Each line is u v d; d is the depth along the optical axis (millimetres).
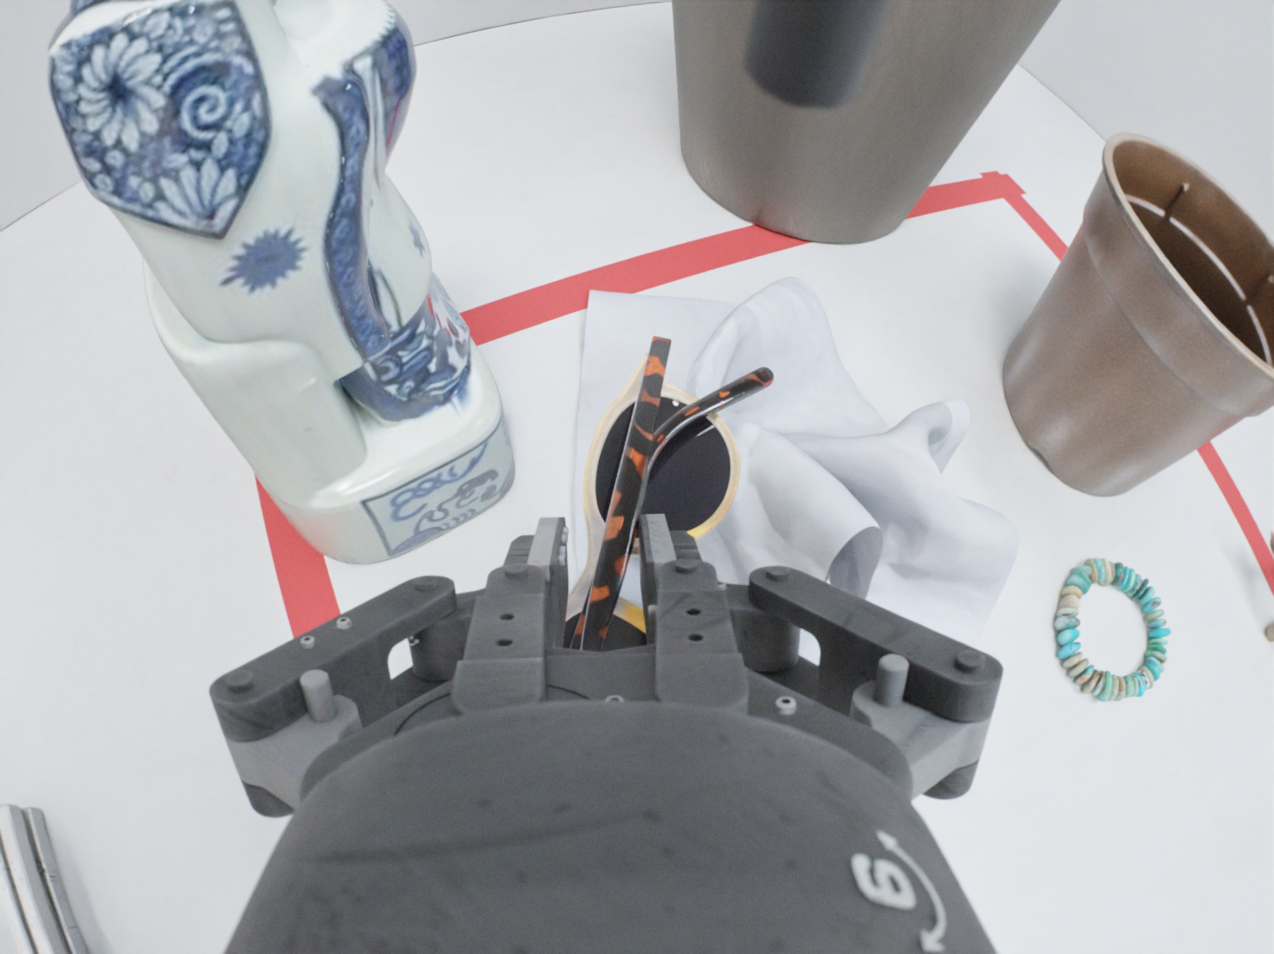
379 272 190
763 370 206
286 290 157
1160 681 283
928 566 270
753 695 97
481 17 498
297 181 134
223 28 95
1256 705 275
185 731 240
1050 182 481
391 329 214
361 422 249
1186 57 400
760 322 302
